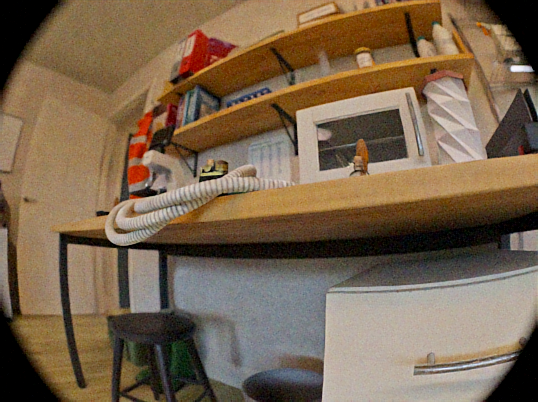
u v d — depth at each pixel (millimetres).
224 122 1077
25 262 1360
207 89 1294
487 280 207
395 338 244
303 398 681
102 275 2125
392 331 248
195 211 314
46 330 1148
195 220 312
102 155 2264
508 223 498
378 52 951
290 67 1131
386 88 800
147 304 1469
